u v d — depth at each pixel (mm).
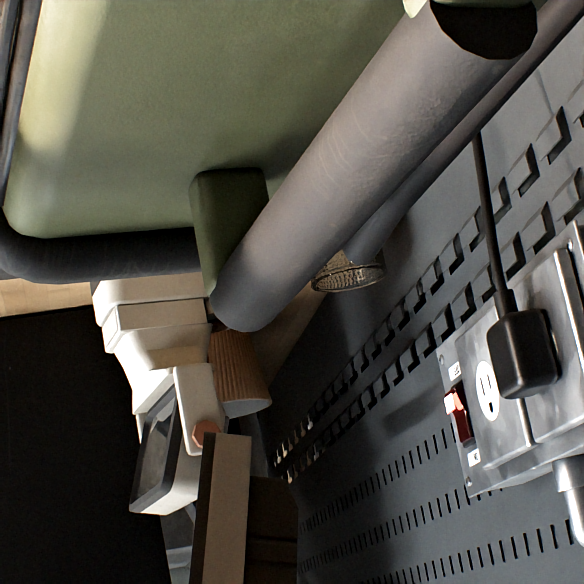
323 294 1269
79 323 1130
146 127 331
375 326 1091
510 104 717
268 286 331
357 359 1149
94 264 408
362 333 1140
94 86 301
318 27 294
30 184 361
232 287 347
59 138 329
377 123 242
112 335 983
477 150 629
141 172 362
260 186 374
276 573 147
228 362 1179
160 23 276
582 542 639
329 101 339
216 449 157
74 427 1099
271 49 301
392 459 1094
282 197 296
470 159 798
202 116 332
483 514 865
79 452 1093
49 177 354
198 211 370
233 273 342
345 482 1295
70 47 282
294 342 1460
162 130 336
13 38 300
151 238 413
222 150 358
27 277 406
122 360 996
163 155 353
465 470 765
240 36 291
